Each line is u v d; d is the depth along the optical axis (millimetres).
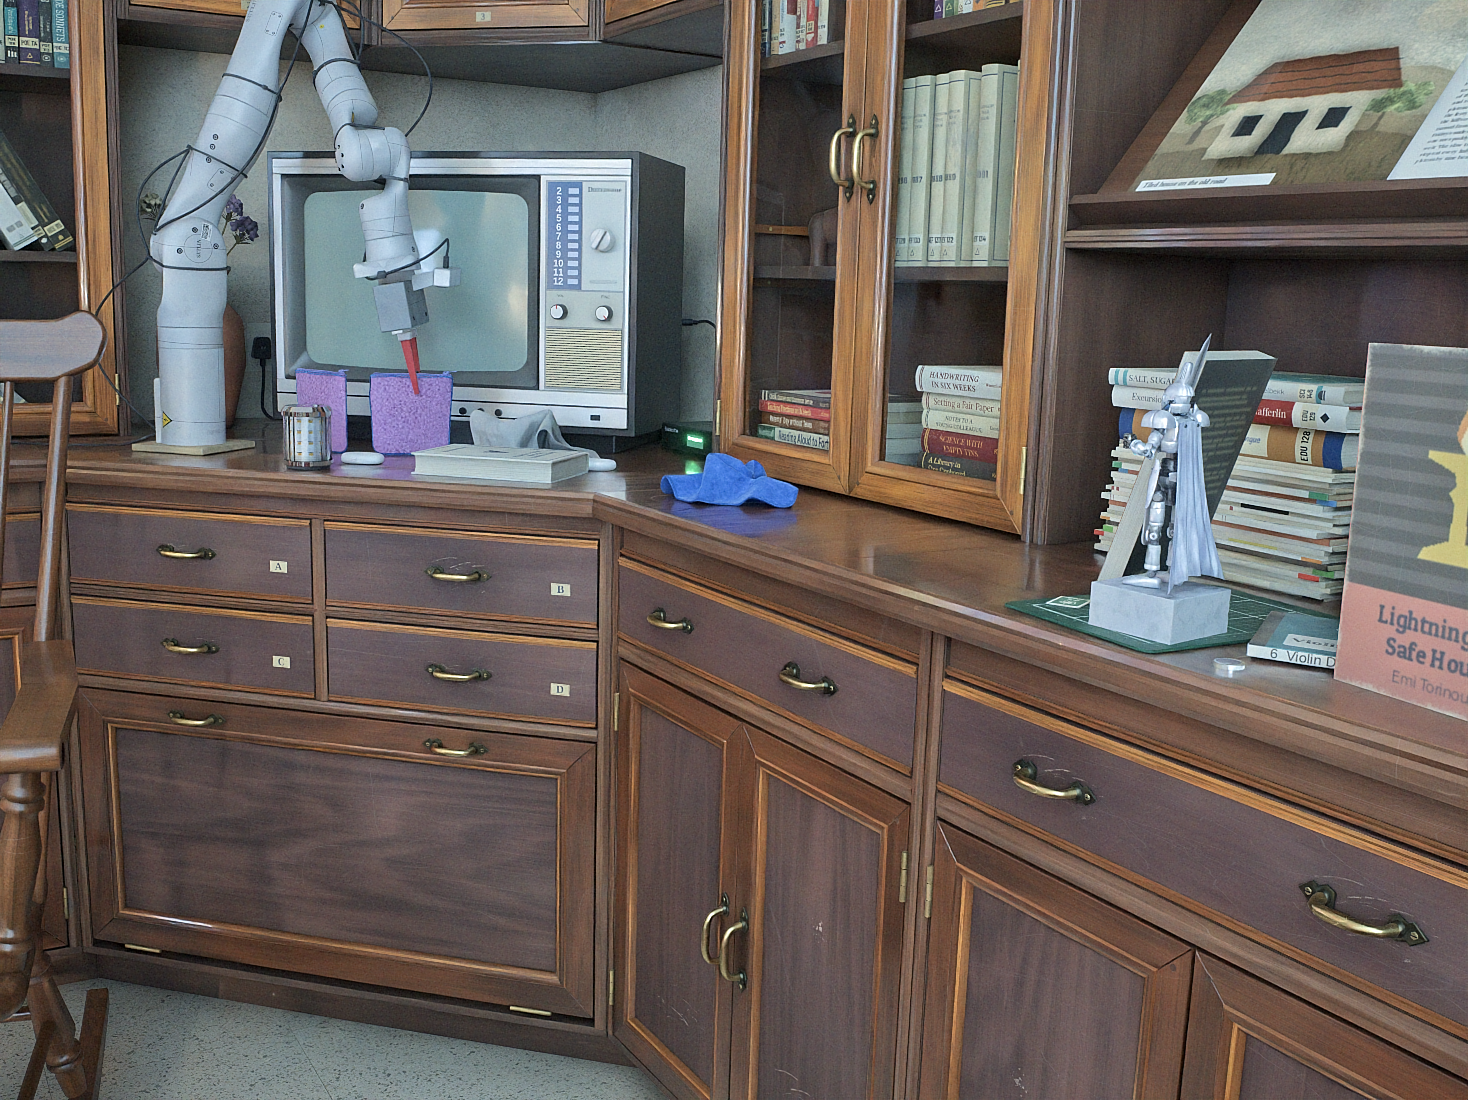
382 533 1902
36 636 1726
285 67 2557
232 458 2022
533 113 2818
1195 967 1050
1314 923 957
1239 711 957
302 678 1968
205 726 2019
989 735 1230
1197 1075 1054
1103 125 1442
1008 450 1534
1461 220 1089
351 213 2233
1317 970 961
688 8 2038
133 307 2493
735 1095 1654
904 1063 1367
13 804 1322
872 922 1411
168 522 1977
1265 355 1211
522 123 2810
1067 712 1151
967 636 1191
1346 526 1251
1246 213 1268
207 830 2058
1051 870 1178
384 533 1901
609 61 2464
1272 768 986
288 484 1886
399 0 2349
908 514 1682
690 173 2584
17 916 1352
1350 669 972
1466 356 878
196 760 2042
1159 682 1018
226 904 2072
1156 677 1020
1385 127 1196
